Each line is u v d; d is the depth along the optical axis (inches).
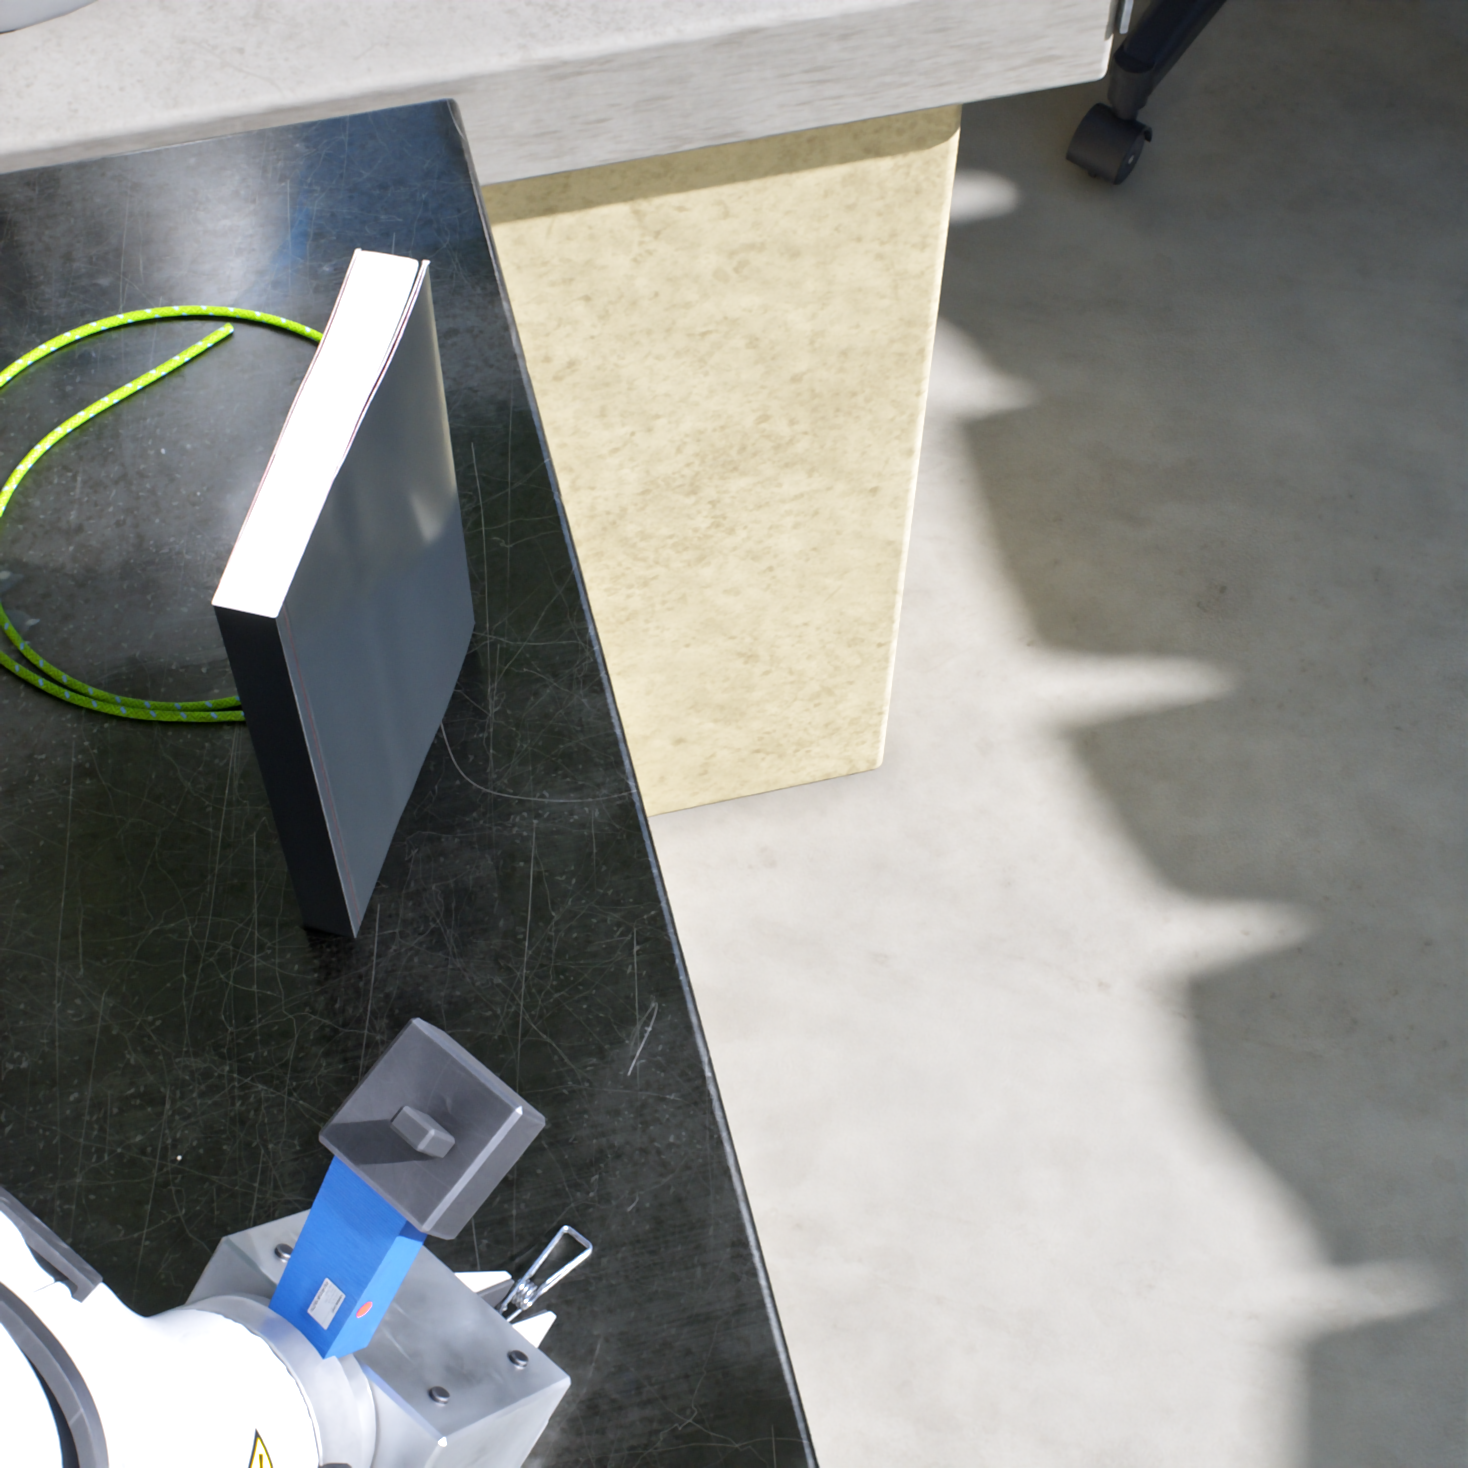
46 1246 26.70
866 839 73.07
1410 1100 69.25
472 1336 30.56
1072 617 77.02
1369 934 71.77
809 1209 67.44
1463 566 78.17
